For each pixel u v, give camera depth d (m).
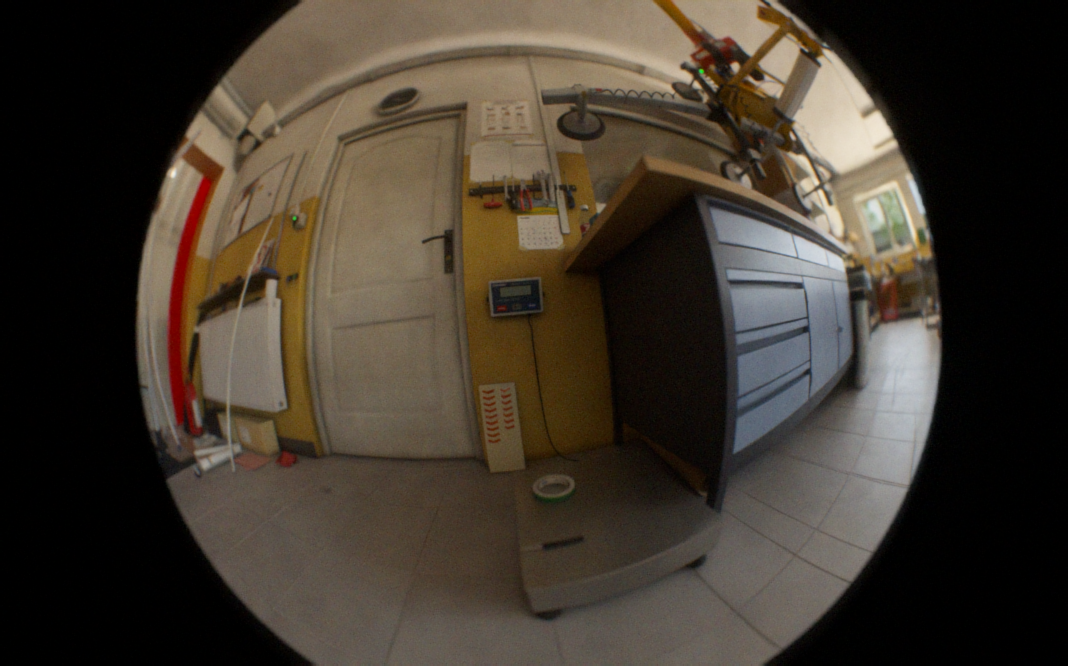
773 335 0.419
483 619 0.229
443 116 1.121
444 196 1.114
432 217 1.107
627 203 0.486
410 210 1.089
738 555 0.248
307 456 0.824
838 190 1.881
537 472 0.651
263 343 0.724
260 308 0.728
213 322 0.615
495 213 1.049
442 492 0.740
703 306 0.461
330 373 0.978
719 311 0.402
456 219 1.082
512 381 1.011
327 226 1.013
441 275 1.089
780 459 0.496
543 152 1.104
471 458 1.049
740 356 0.396
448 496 0.715
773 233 0.449
